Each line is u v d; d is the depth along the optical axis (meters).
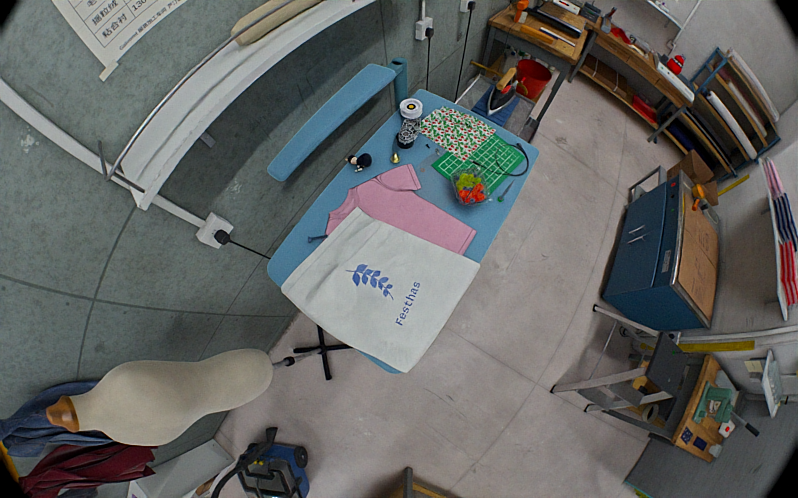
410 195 0.840
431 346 1.504
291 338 1.556
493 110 0.925
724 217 0.786
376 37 0.726
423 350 0.721
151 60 0.244
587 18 1.364
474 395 1.396
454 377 1.440
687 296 0.748
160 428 0.262
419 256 0.781
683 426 0.503
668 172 1.230
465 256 0.779
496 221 0.804
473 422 1.343
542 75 1.663
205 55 0.339
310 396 1.443
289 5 0.322
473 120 0.919
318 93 0.710
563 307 1.506
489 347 1.477
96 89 0.173
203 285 0.723
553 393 1.334
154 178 0.269
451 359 1.473
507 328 1.501
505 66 1.804
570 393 1.329
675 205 0.962
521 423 1.308
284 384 1.469
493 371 1.431
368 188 0.857
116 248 0.365
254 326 1.192
